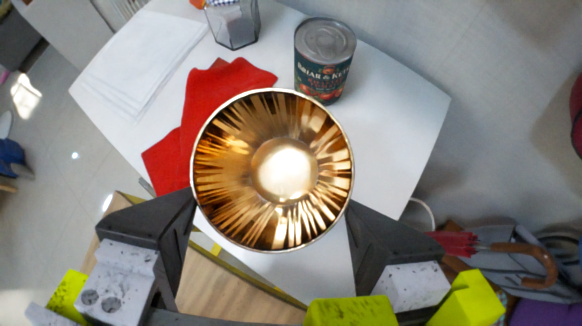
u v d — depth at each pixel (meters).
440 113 0.331
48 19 0.880
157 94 0.355
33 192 1.206
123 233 0.071
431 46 0.307
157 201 0.100
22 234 1.114
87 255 0.300
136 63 0.373
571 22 0.123
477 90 0.305
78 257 1.082
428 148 0.316
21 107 1.446
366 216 0.111
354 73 0.353
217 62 0.365
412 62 0.359
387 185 0.304
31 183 1.226
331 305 0.058
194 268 0.297
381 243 0.086
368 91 0.344
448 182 0.568
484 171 0.431
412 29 0.305
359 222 0.109
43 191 1.206
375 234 0.093
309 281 0.275
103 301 0.053
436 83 0.359
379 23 0.337
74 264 1.068
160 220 0.084
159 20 0.402
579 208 0.260
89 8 1.090
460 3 0.218
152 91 0.353
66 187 1.210
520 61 0.211
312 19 0.261
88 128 1.321
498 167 0.389
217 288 0.289
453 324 0.060
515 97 0.256
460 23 0.241
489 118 0.325
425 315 0.074
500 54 0.229
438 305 0.079
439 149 0.494
